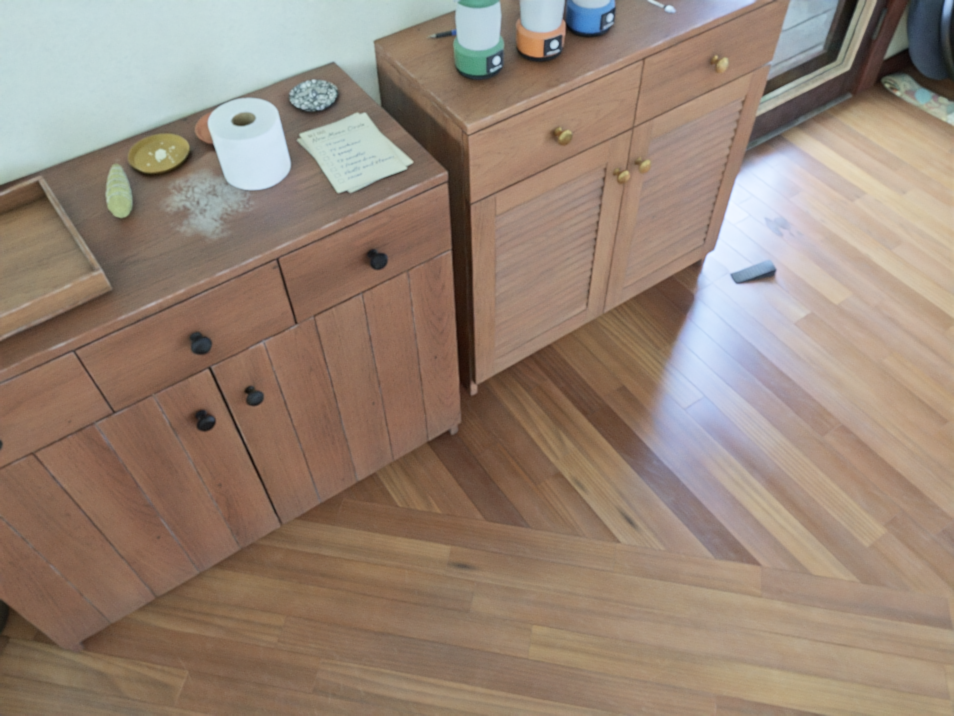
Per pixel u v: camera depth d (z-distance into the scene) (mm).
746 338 2262
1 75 1288
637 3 1703
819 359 2214
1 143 1356
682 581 1839
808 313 2314
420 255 1507
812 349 2235
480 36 1480
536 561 1872
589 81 1570
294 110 1512
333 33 1574
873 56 2812
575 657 1740
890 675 1711
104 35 1336
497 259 1790
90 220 1338
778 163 2711
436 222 1472
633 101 1688
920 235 2497
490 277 1809
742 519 1929
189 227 1325
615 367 2207
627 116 1710
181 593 1837
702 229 2247
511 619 1791
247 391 1473
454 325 1721
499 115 1489
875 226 2524
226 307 1315
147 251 1293
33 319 1194
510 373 2199
